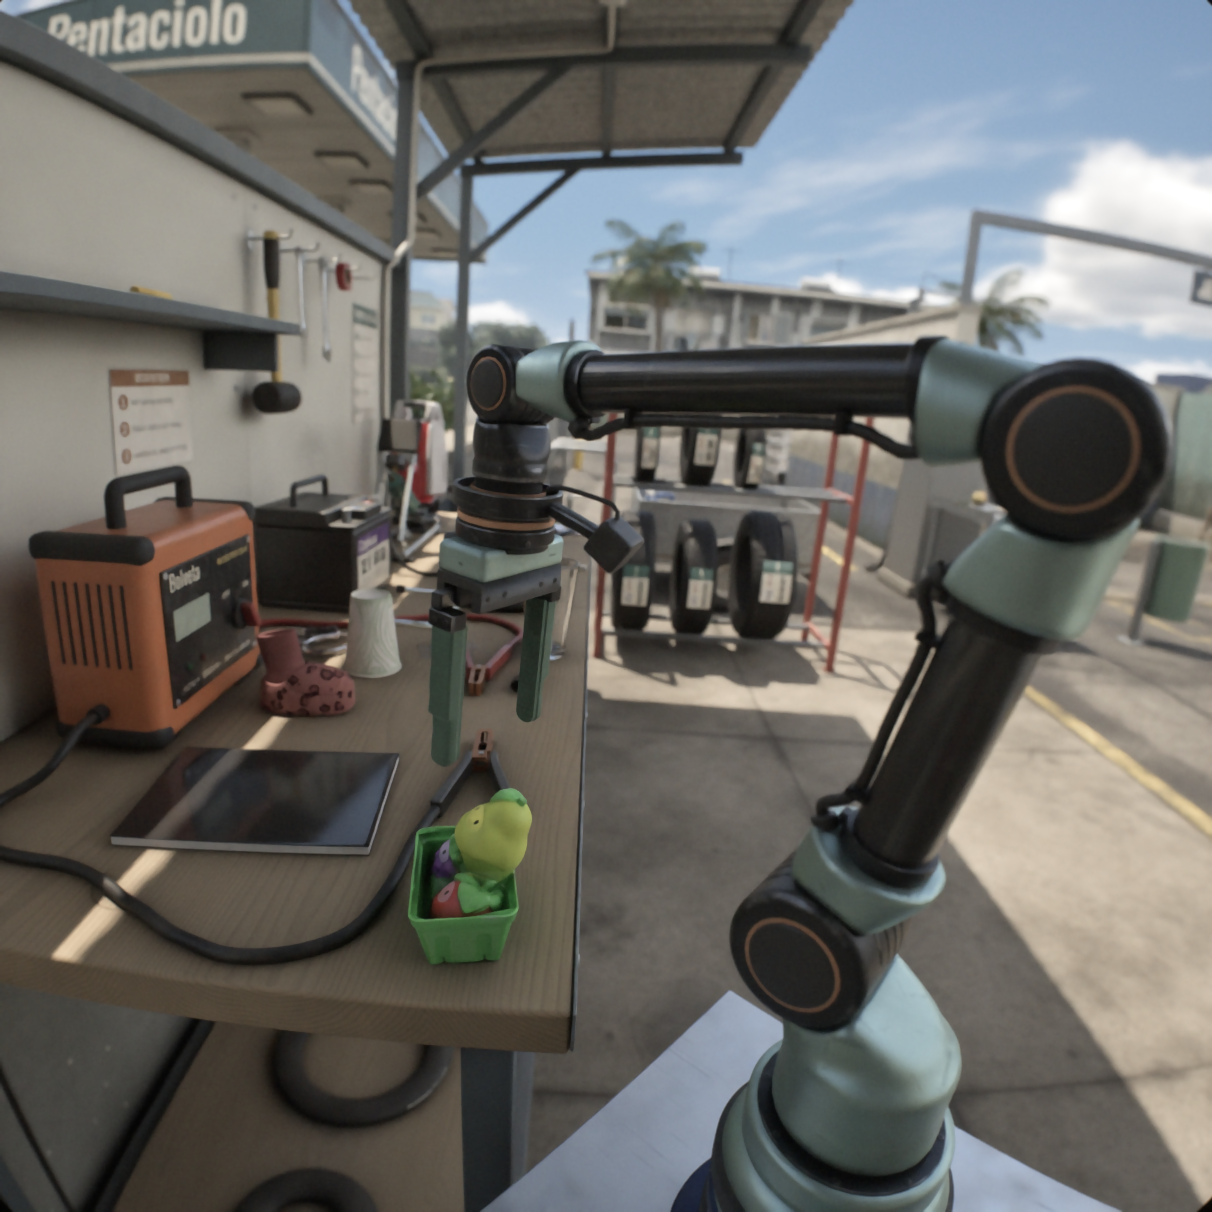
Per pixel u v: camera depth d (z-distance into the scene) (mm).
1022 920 1911
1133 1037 1495
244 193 1175
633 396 370
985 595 266
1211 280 5748
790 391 315
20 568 749
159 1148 938
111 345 875
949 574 284
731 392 334
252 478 1324
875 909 314
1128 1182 1134
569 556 1810
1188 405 10160
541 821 694
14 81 620
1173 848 2266
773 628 3621
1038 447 242
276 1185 898
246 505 906
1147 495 226
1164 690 3778
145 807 637
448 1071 1145
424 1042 482
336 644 1106
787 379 314
